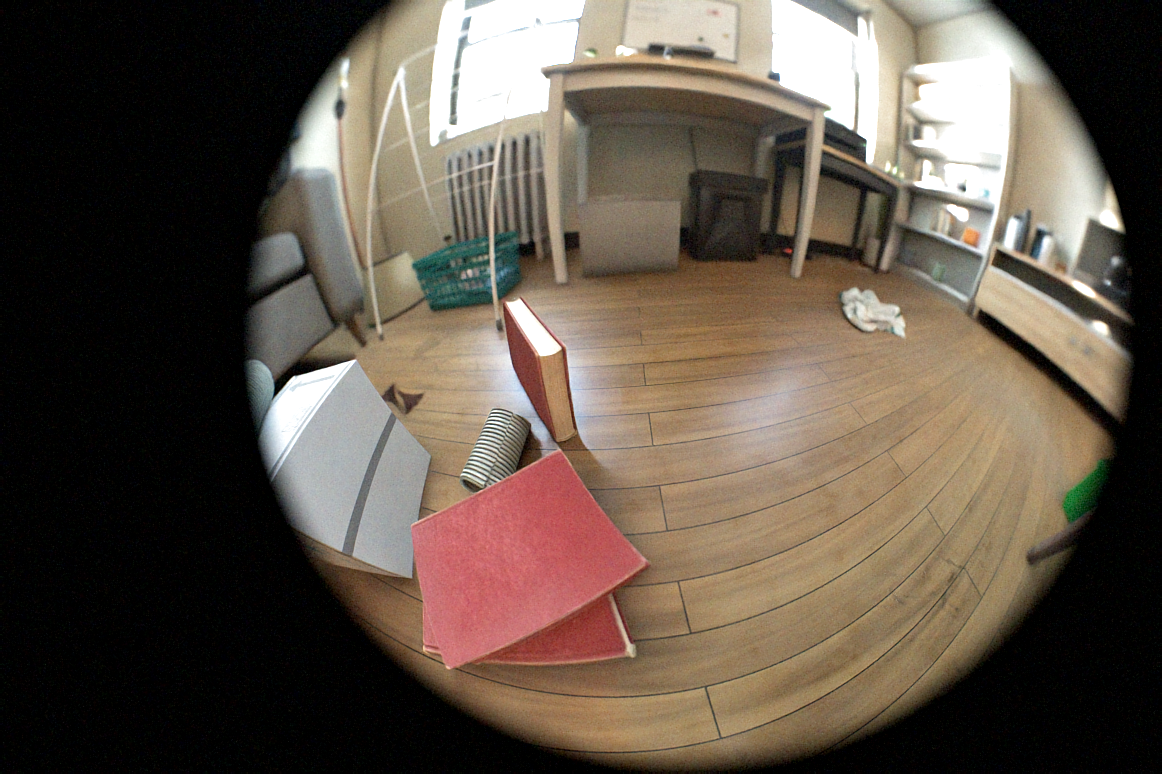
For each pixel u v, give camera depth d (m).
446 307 0.566
